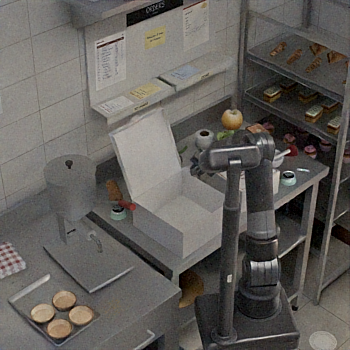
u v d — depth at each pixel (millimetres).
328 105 3413
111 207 2996
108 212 2971
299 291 3654
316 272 3971
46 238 2847
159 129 2900
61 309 2530
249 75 3561
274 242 2496
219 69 3172
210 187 2897
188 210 2978
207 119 3444
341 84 3222
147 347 3360
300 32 3140
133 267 2691
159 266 2765
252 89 3589
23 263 2701
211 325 2597
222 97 3488
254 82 3616
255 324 2599
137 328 2554
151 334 2586
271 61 3387
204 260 3295
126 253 2780
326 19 3582
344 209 3575
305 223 3396
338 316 3714
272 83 3664
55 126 2828
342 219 4090
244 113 3673
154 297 2599
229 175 2120
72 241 2781
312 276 3947
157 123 2892
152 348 3346
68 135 2898
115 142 2746
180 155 3282
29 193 2888
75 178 2511
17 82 2604
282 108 3478
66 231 2734
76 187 2503
